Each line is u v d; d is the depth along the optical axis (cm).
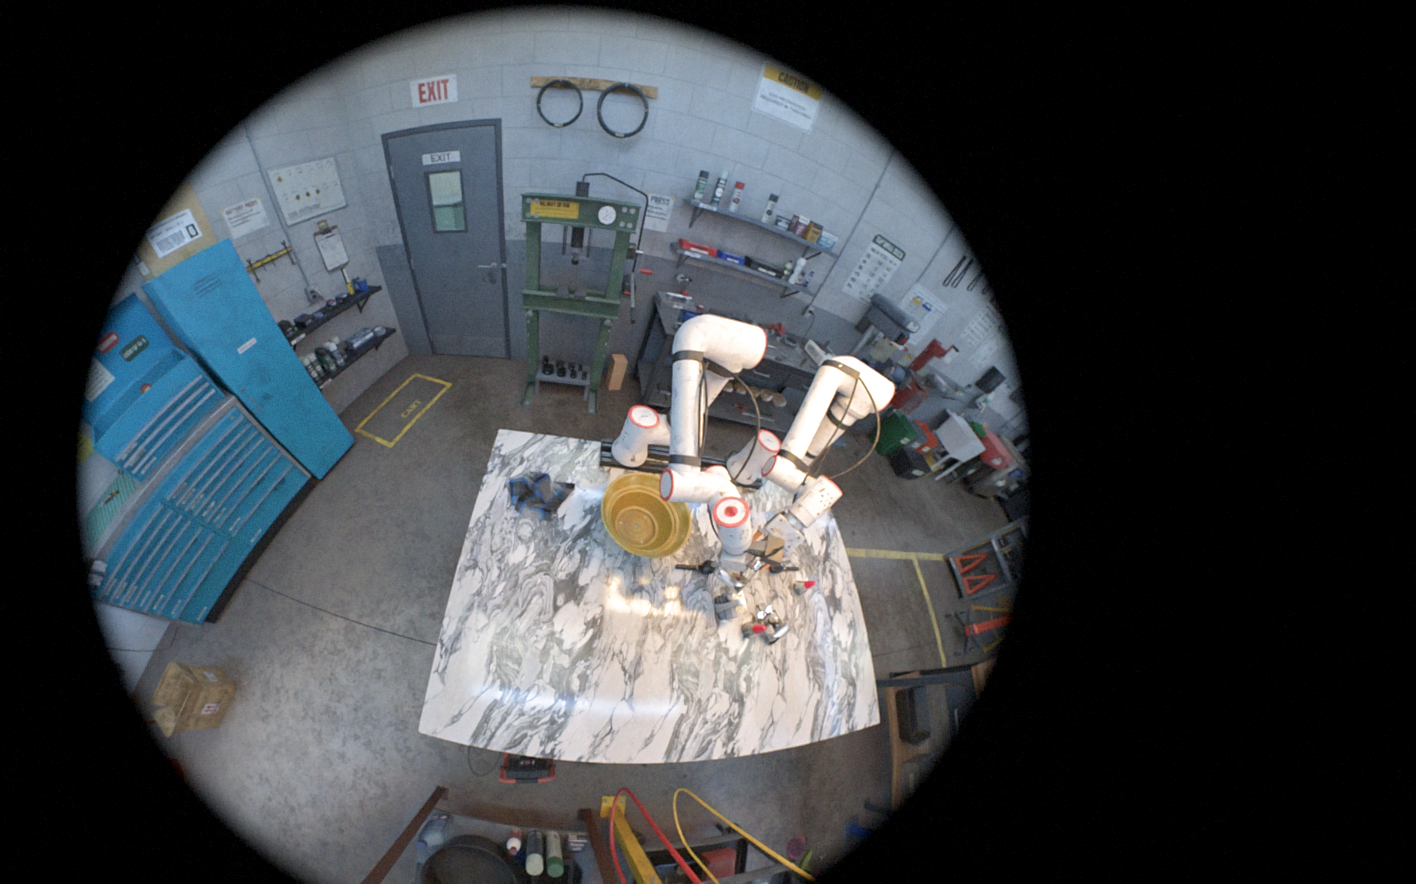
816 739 58.8
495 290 227.0
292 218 120.2
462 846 74.0
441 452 218.1
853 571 175.4
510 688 70.8
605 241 182.4
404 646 141.0
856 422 271.7
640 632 81.2
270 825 68.4
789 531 65.7
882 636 143.8
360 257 185.3
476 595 85.1
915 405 195.9
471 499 196.8
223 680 103.9
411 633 145.5
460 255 200.7
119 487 72.0
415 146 127.1
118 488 71.6
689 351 59.9
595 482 111.1
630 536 98.6
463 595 84.8
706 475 62.2
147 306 68.6
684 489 60.8
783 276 163.8
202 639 117.4
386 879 67.3
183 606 99.0
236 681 110.0
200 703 82.5
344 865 66.9
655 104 98.8
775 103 78.2
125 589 66.4
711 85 81.5
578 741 63.5
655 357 265.7
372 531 177.9
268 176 90.3
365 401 248.3
